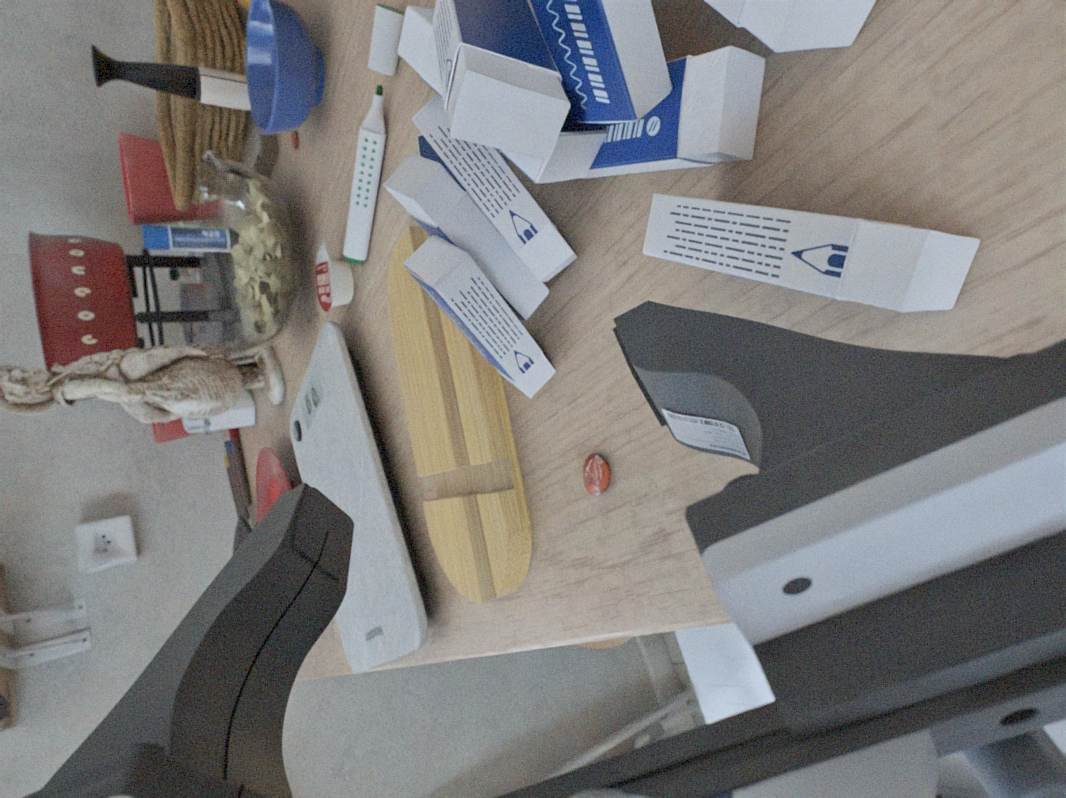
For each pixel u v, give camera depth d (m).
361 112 0.348
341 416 0.389
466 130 0.127
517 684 1.066
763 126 0.147
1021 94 0.106
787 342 0.088
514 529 0.248
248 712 0.114
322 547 0.133
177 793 0.082
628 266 0.189
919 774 0.053
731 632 0.517
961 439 0.053
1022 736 0.064
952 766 0.375
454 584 0.292
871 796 0.054
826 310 0.139
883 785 0.054
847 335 0.136
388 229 0.337
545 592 0.250
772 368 0.086
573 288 0.212
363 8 0.329
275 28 0.350
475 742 0.990
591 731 1.101
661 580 0.194
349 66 0.355
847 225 0.110
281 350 0.574
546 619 0.252
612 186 0.191
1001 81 0.108
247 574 0.121
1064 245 0.104
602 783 0.065
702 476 0.175
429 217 0.183
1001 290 0.112
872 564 0.056
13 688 0.734
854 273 0.111
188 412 0.530
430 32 0.168
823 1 0.115
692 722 1.203
